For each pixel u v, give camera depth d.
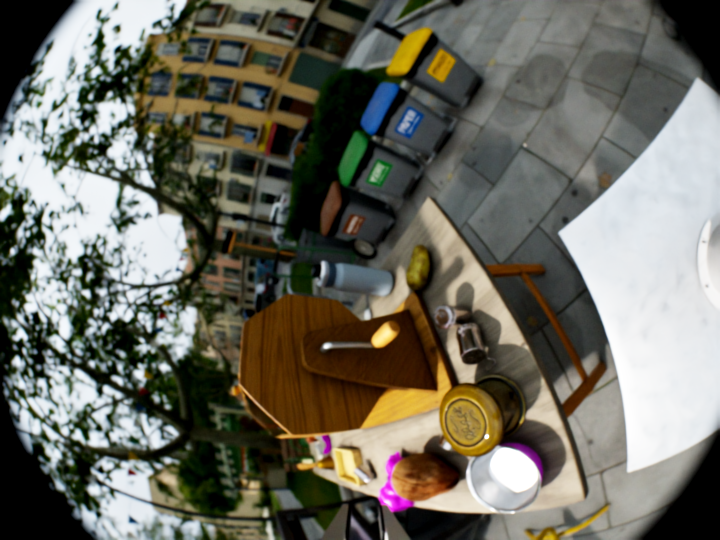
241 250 5.891
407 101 1.266
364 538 0.486
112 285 3.126
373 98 1.480
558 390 0.616
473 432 0.216
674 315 0.082
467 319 0.359
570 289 0.694
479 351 0.286
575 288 0.672
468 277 0.391
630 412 0.099
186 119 10.914
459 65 1.108
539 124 0.855
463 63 1.098
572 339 0.635
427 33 0.907
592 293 0.212
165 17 0.994
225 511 9.388
